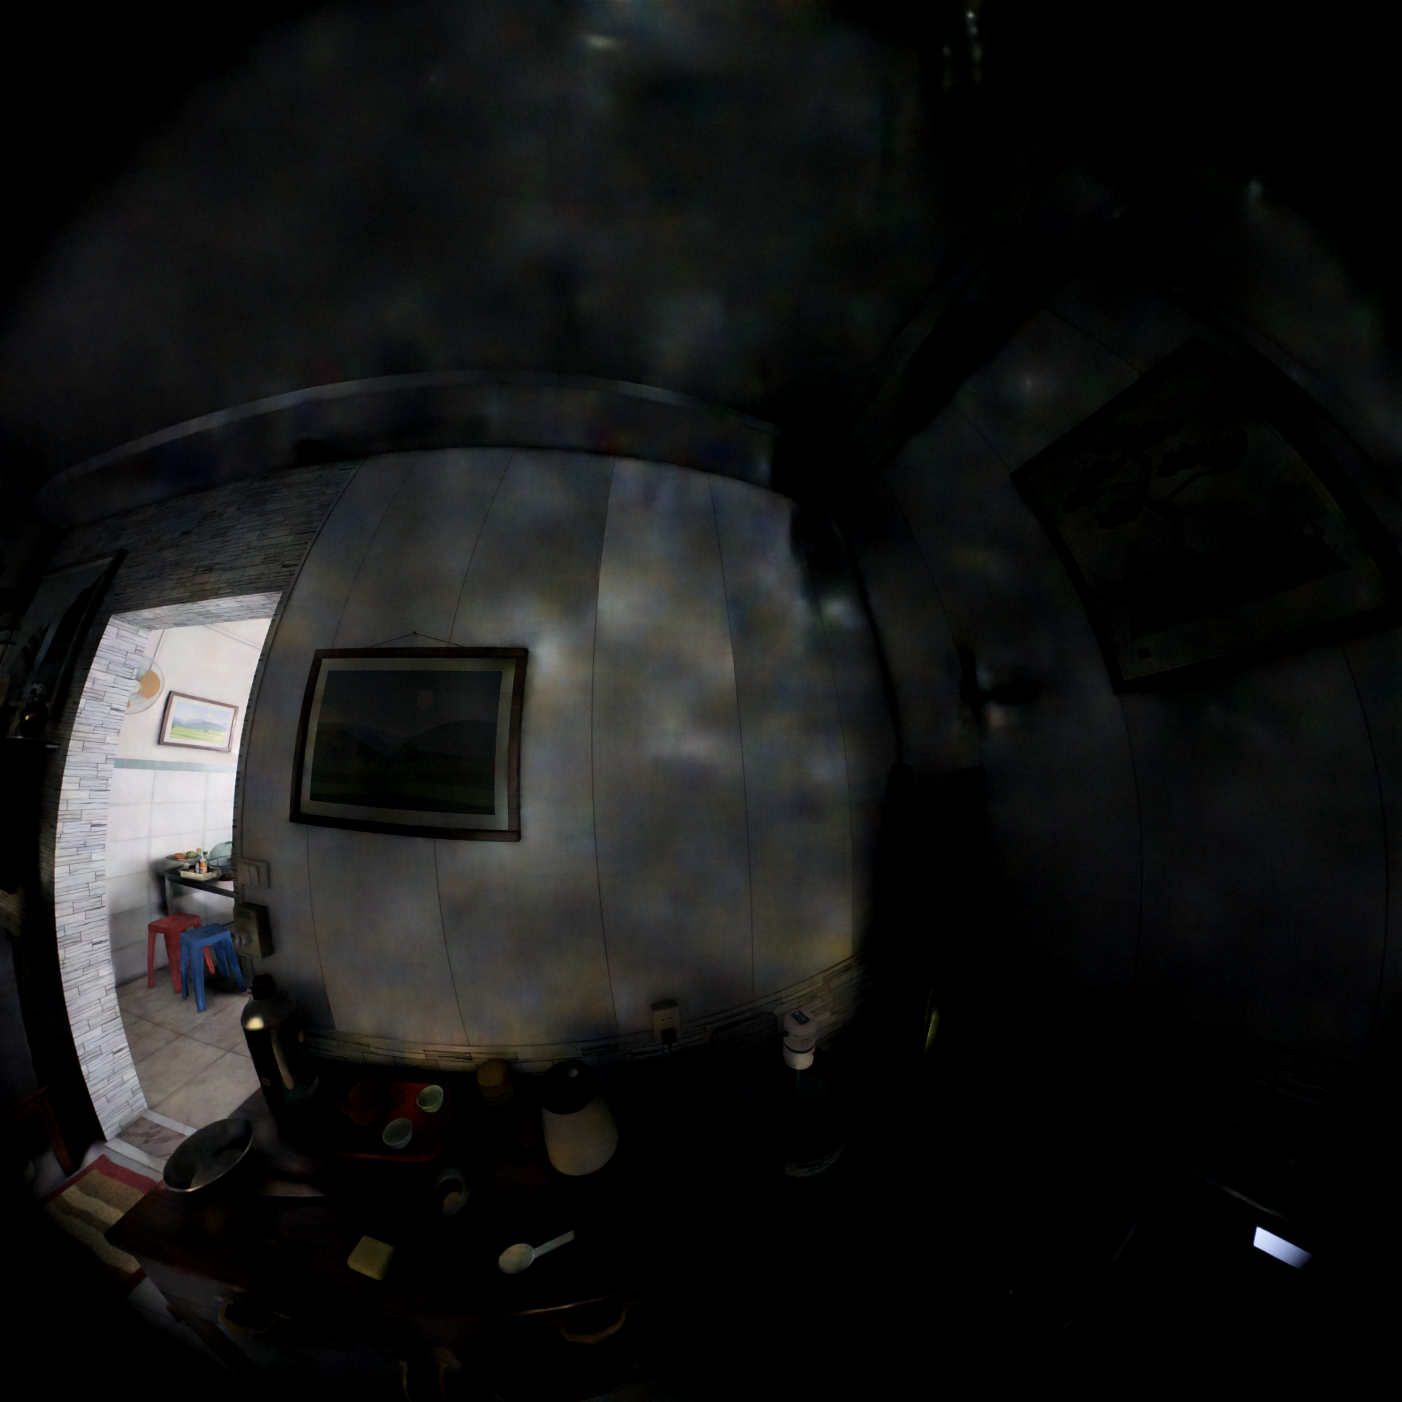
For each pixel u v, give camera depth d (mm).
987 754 644
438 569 629
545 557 735
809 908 725
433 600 610
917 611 882
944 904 551
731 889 678
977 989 492
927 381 537
